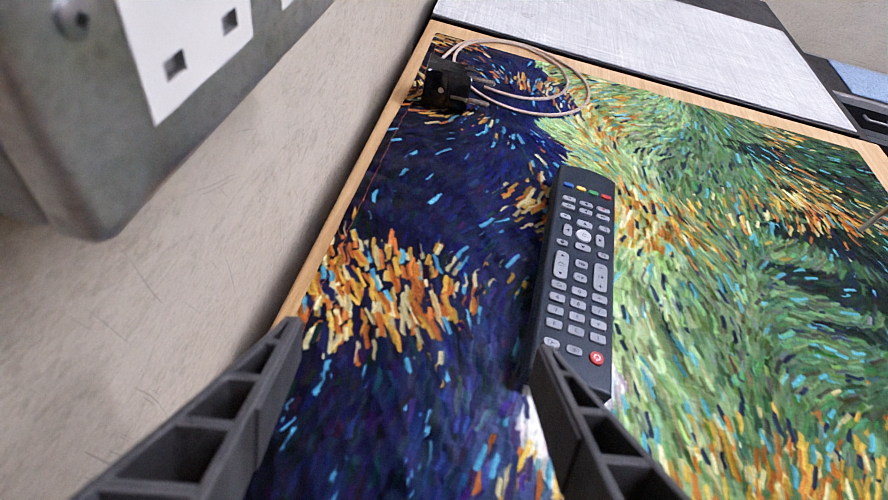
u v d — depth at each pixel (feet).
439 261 1.100
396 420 0.839
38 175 0.251
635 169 1.504
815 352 1.143
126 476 0.266
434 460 0.805
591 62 1.997
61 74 0.230
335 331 0.930
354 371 0.883
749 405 1.006
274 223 0.977
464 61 1.760
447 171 1.320
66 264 0.449
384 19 1.451
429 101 1.493
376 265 1.056
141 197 0.314
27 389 0.443
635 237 1.292
